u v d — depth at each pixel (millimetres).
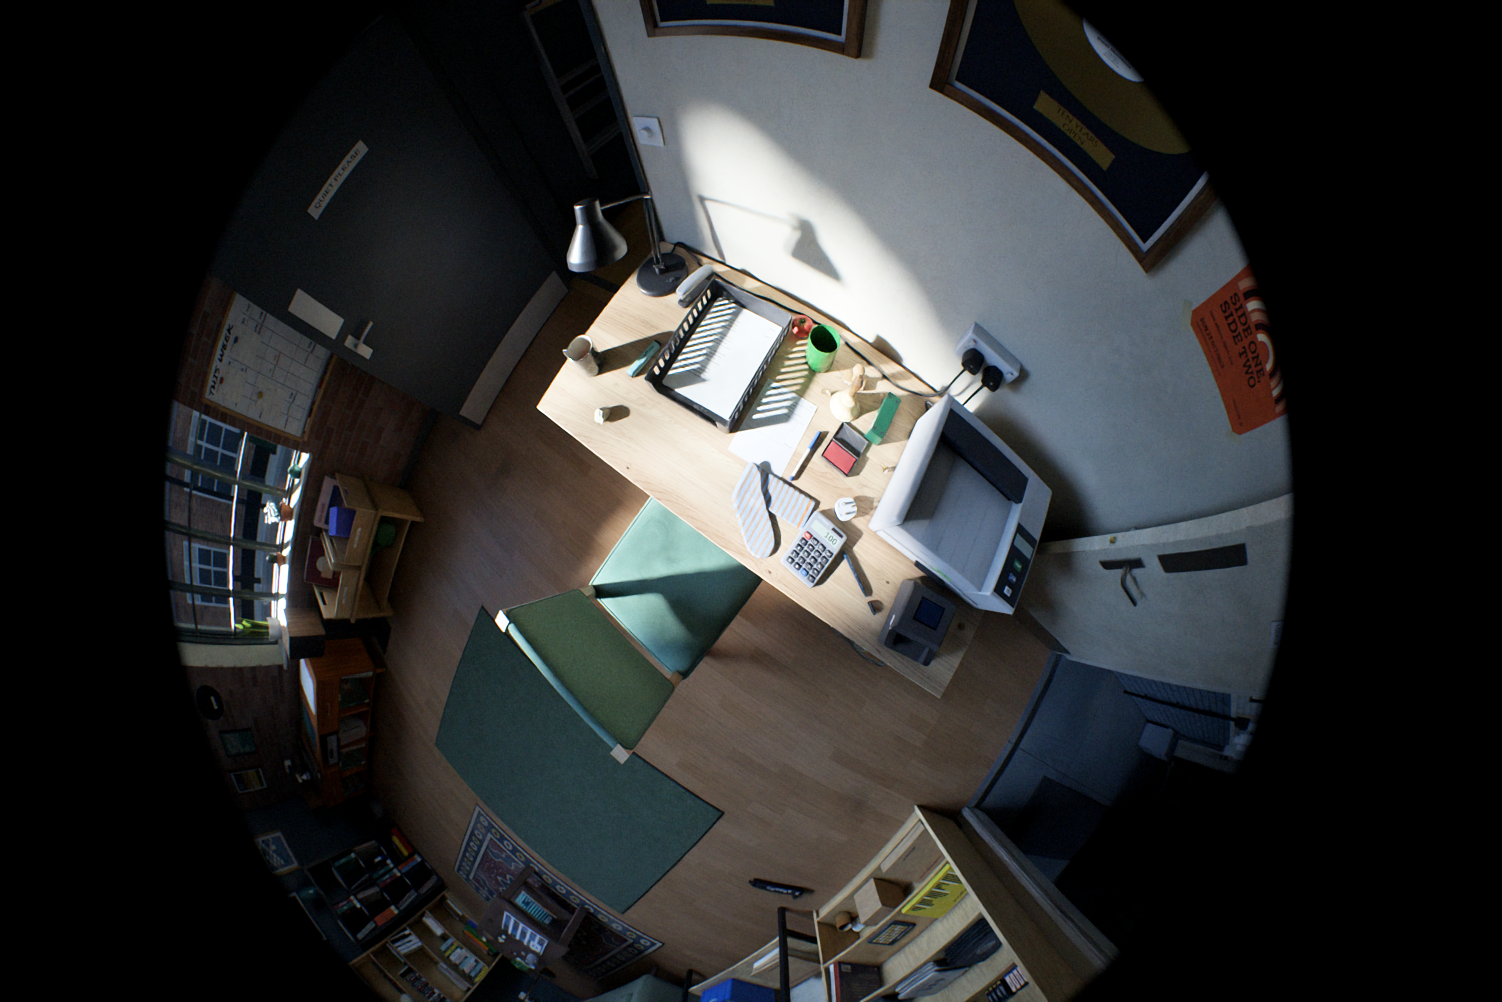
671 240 999
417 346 1117
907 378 865
